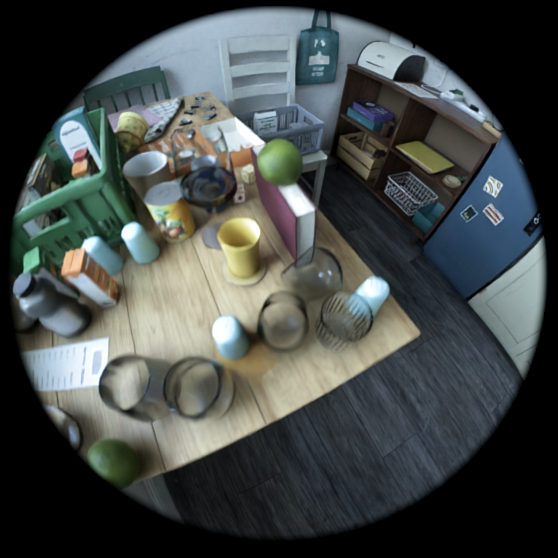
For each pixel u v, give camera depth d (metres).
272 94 1.322
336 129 1.674
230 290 0.445
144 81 0.933
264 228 0.536
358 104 1.461
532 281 0.854
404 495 0.777
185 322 0.407
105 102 0.964
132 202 0.541
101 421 0.312
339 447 0.893
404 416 0.957
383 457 0.870
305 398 0.346
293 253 0.454
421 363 1.087
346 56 1.291
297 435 0.918
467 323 1.205
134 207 0.532
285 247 0.507
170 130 0.797
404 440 0.903
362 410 0.973
